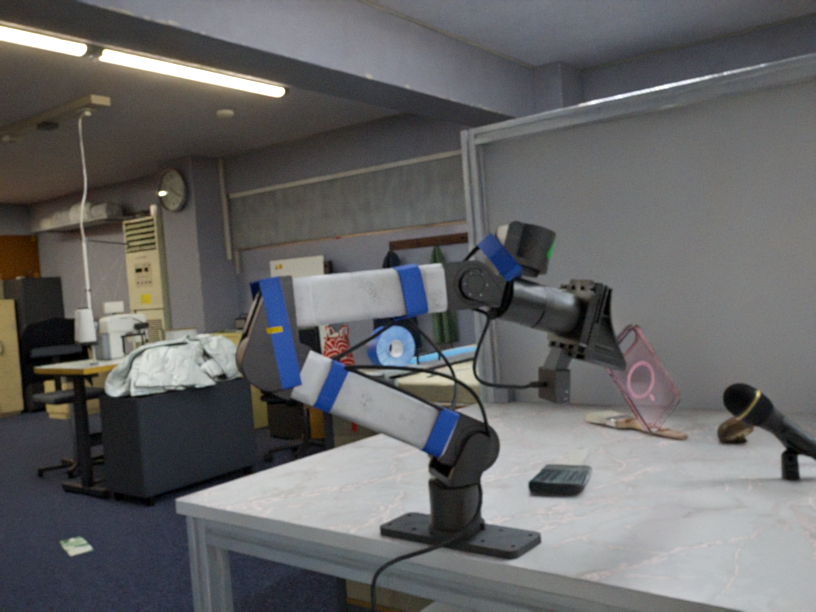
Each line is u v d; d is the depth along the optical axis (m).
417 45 3.572
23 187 7.503
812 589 0.713
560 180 1.777
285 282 0.819
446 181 5.353
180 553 3.353
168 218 6.682
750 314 1.541
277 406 5.761
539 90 4.506
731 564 0.785
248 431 4.693
